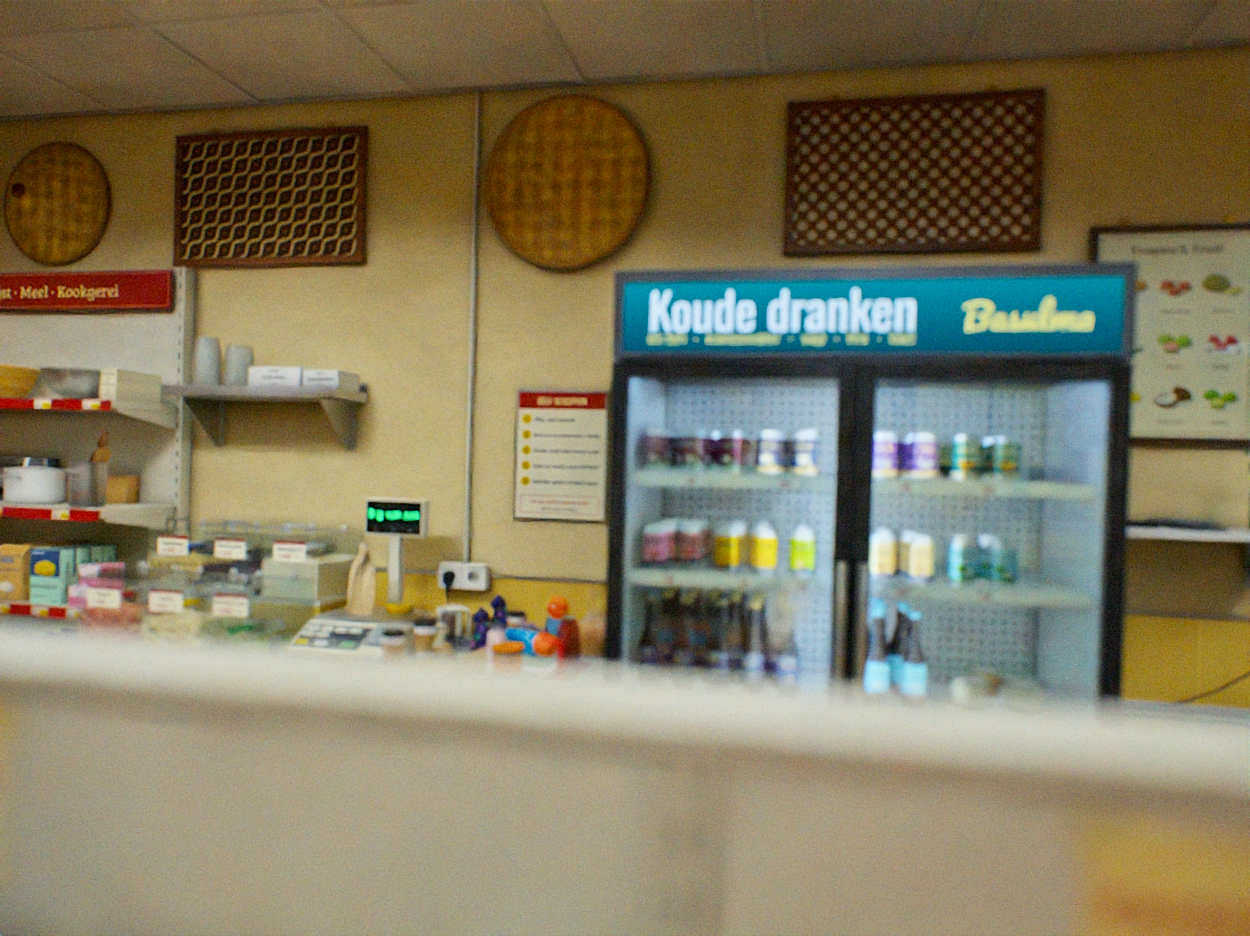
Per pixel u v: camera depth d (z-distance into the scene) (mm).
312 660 751
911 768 565
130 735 698
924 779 576
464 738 641
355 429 3089
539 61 2760
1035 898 563
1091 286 1970
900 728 600
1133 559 2587
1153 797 548
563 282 2933
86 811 706
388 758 653
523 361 2963
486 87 2956
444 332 3020
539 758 629
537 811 630
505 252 2973
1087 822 554
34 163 3242
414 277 3041
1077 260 2613
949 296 2031
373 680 689
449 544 3021
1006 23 2446
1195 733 608
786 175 2757
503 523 2981
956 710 650
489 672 726
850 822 586
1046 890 561
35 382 3198
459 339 3009
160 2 2463
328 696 648
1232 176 2528
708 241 2834
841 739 575
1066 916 559
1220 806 541
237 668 715
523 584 2964
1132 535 2355
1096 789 556
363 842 657
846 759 573
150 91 3075
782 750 582
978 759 557
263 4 2458
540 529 2955
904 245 2687
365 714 642
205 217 3186
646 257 2876
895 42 2573
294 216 3114
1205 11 2354
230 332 3187
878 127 2709
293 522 3140
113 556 3092
